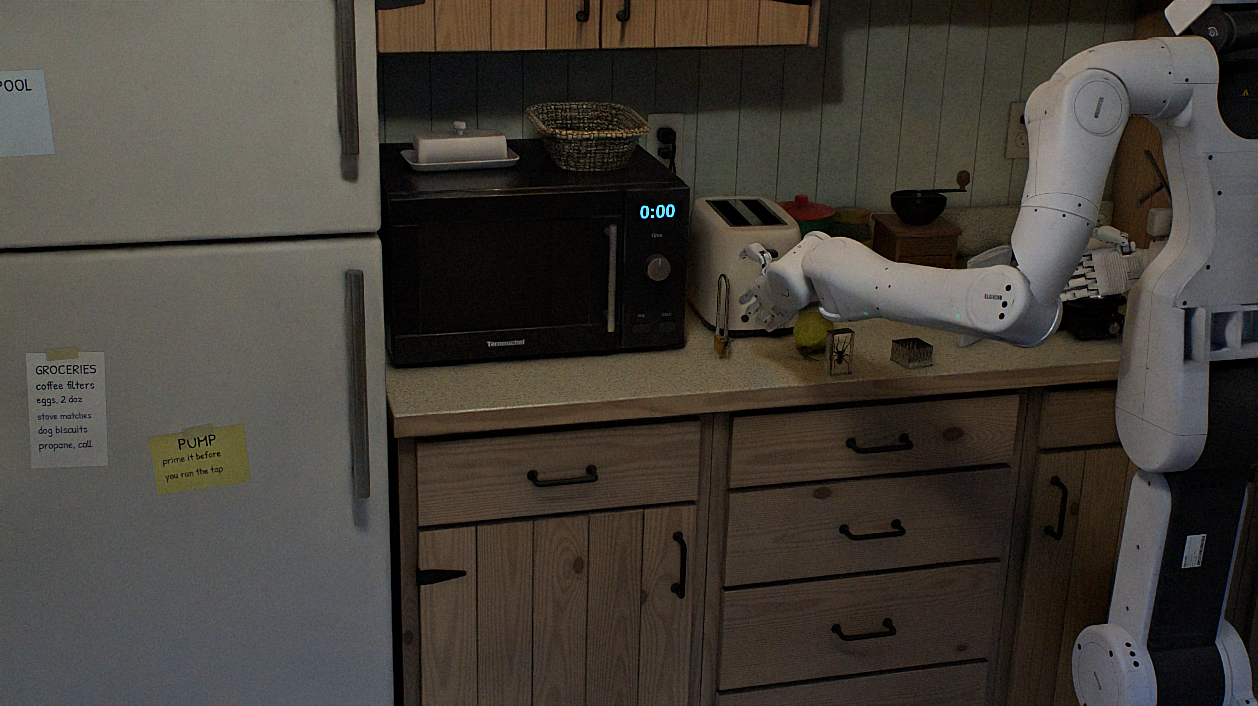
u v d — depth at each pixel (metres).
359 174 2.207
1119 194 3.314
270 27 2.110
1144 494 2.228
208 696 2.414
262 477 2.319
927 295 2.061
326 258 2.235
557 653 2.647
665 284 2.642
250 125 2.146
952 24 3.121
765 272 2.400
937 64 3.142
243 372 2.258
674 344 2.685
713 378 2.583
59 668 2.335
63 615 2.310
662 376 2.585
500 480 2.512
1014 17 3.152
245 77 2.123
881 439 2.674
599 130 2.832
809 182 3.154
